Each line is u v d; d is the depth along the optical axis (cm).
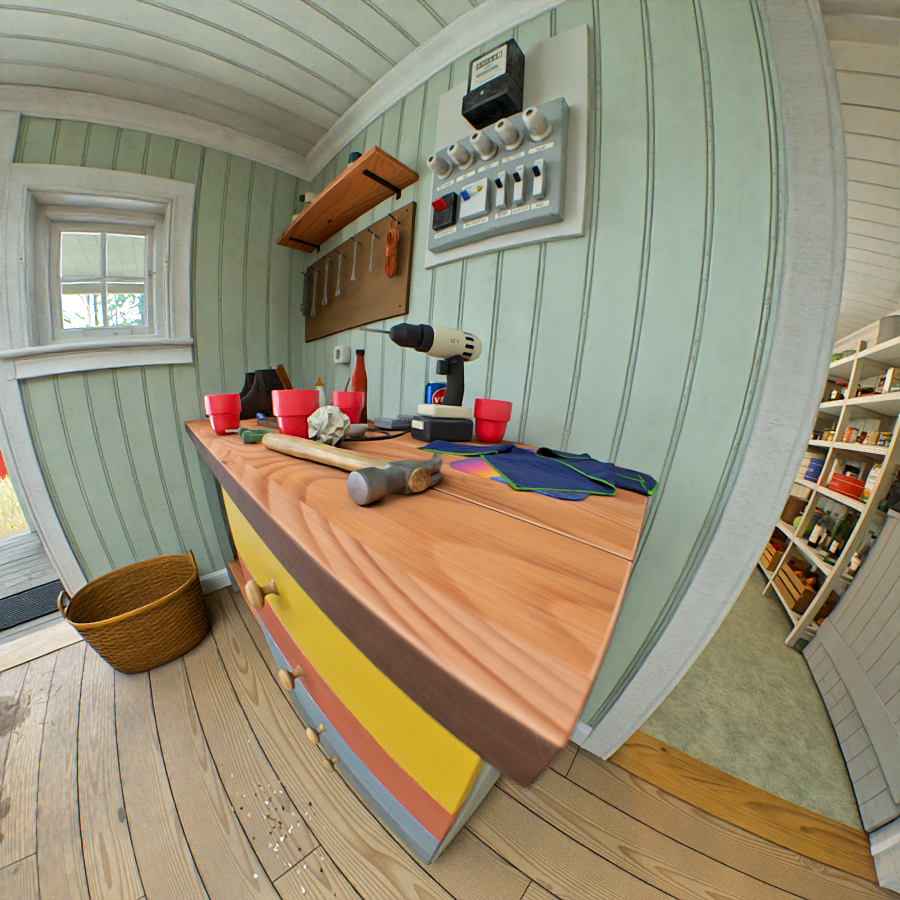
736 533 38.4
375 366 90.6
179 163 49.6
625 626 58.2
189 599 87.1
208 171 58.1
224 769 55.8
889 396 55.0
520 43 25.1
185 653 87.4
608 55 19.2
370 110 53.6
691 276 32.5
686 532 45.6
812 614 91.0
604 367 47.9
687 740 69.1
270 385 92.0
